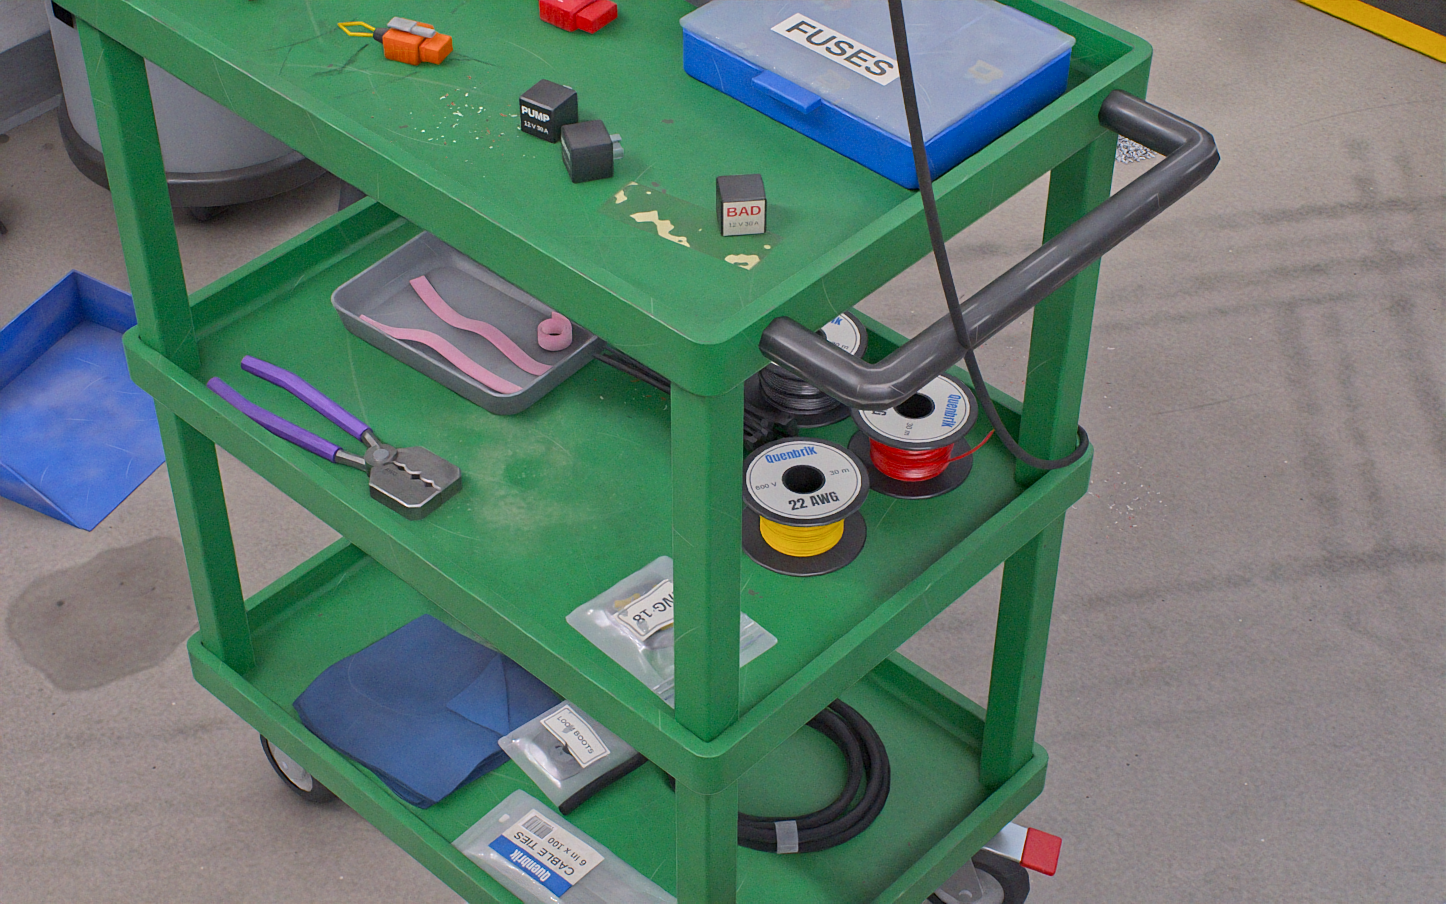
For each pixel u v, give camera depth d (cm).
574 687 154.8
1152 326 262.1
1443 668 224.6
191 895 204.9
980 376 132.1
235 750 216.9
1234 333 261.2
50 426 249.4
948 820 190.1
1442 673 224.1
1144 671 224.2
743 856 187.4
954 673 224.0
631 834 189.1
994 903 200.0
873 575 163.8
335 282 187.8
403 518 168.0
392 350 179.4
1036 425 166.2
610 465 172.1
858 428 175.1
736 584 142.1
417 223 139.5
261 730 197.1
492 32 153.6
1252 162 285.0
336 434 174.5
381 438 174.2
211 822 210.8
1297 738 218.1
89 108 267.2
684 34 147.9
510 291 186.1
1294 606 230.5
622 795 192.0
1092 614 229.7
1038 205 278.6
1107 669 224.4
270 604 205.0
